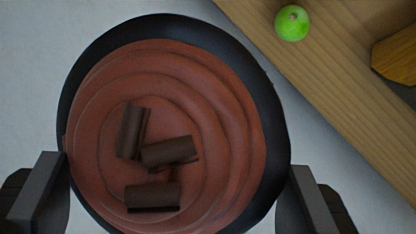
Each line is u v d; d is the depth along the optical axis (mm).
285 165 152
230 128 141
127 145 131
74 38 363
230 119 140
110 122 136
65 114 161
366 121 525
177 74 140
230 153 140
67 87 160
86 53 158
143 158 130
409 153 547
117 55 149
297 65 491
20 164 306
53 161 151
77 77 159
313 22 453
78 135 141
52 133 327
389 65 427
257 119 148
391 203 622
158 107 133
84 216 325
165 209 133
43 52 341
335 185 547
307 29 433
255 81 151
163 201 130
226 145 139
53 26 353
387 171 573
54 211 144
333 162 558
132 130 131
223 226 155
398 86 410
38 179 142
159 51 143
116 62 143
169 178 135
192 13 465
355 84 494
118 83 138
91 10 382
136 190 131
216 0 456
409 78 404
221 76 145
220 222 154
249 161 145
